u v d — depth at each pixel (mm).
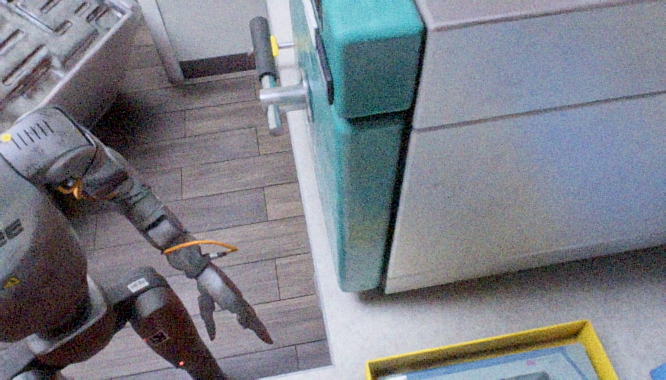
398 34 324
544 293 684
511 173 479
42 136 596
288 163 1968
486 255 625
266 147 2017
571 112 418
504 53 350
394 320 669
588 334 613
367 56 333
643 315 663
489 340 603
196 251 845
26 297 667
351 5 336
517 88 382
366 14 330
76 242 707
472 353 638
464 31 328
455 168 456
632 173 520
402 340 654
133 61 2332
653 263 704
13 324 692
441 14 328
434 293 689
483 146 436
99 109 2004
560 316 665
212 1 1972
